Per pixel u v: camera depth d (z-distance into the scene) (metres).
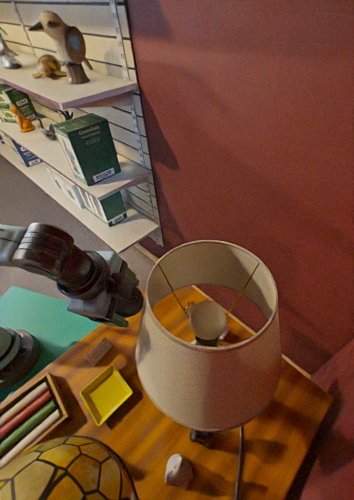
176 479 0.381
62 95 0.831
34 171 1.953
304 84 0.552
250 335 0.627
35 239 0.251
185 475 0.390
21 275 1.810
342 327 0.868
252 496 0.438
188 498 0.440
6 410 0.538
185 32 0.684
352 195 0.605
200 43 0.670
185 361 0.254
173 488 0.449
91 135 0.991
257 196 0.810
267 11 0.532
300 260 0.831
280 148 0.666
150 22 0.747
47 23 0.794
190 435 0.484
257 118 0.667
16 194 2.575
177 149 0.965
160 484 0.454
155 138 1.027
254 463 0.465
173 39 0.722
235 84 0.660
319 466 0.448
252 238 0.939
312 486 0.425
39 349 0.767
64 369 0.598
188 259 0.378
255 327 1.307
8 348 0.679
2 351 0.659
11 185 2.704
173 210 1.243
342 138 0.556
